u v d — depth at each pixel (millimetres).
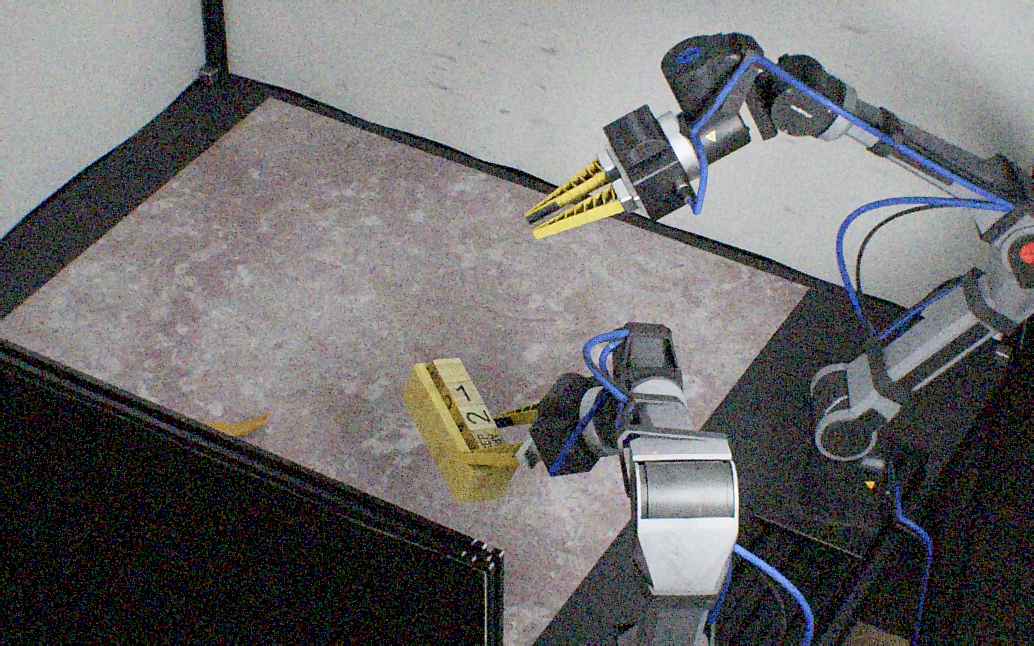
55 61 2827
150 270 2795
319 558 1500
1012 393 3798
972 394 2645
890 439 2523
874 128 2069
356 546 1470
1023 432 3724
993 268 2243
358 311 2740
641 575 1870
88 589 1666
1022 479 3639
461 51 2904
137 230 2856
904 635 3376
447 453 2311
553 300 2763
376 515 1461
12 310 2733
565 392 2205
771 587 1957
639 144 2096
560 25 2796
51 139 2874
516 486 2512
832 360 2687
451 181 2947
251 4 3045
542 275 2800
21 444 1602
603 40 2779
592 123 2862
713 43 2090
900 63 2574
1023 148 2555
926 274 2718
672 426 1939
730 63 2076
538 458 2221
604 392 2210
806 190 2743
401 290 2773
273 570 1535
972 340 2265
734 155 2772
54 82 2840
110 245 2832
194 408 2602
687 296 2773
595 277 2799
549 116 2889
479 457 2260
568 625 2356
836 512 2408
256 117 3051
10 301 2746
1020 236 2163
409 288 2776
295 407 2606
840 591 2352
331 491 1484
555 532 2458
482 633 1458
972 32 2502
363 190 2929
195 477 1520
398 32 2939
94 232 2854
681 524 1830
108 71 2924
